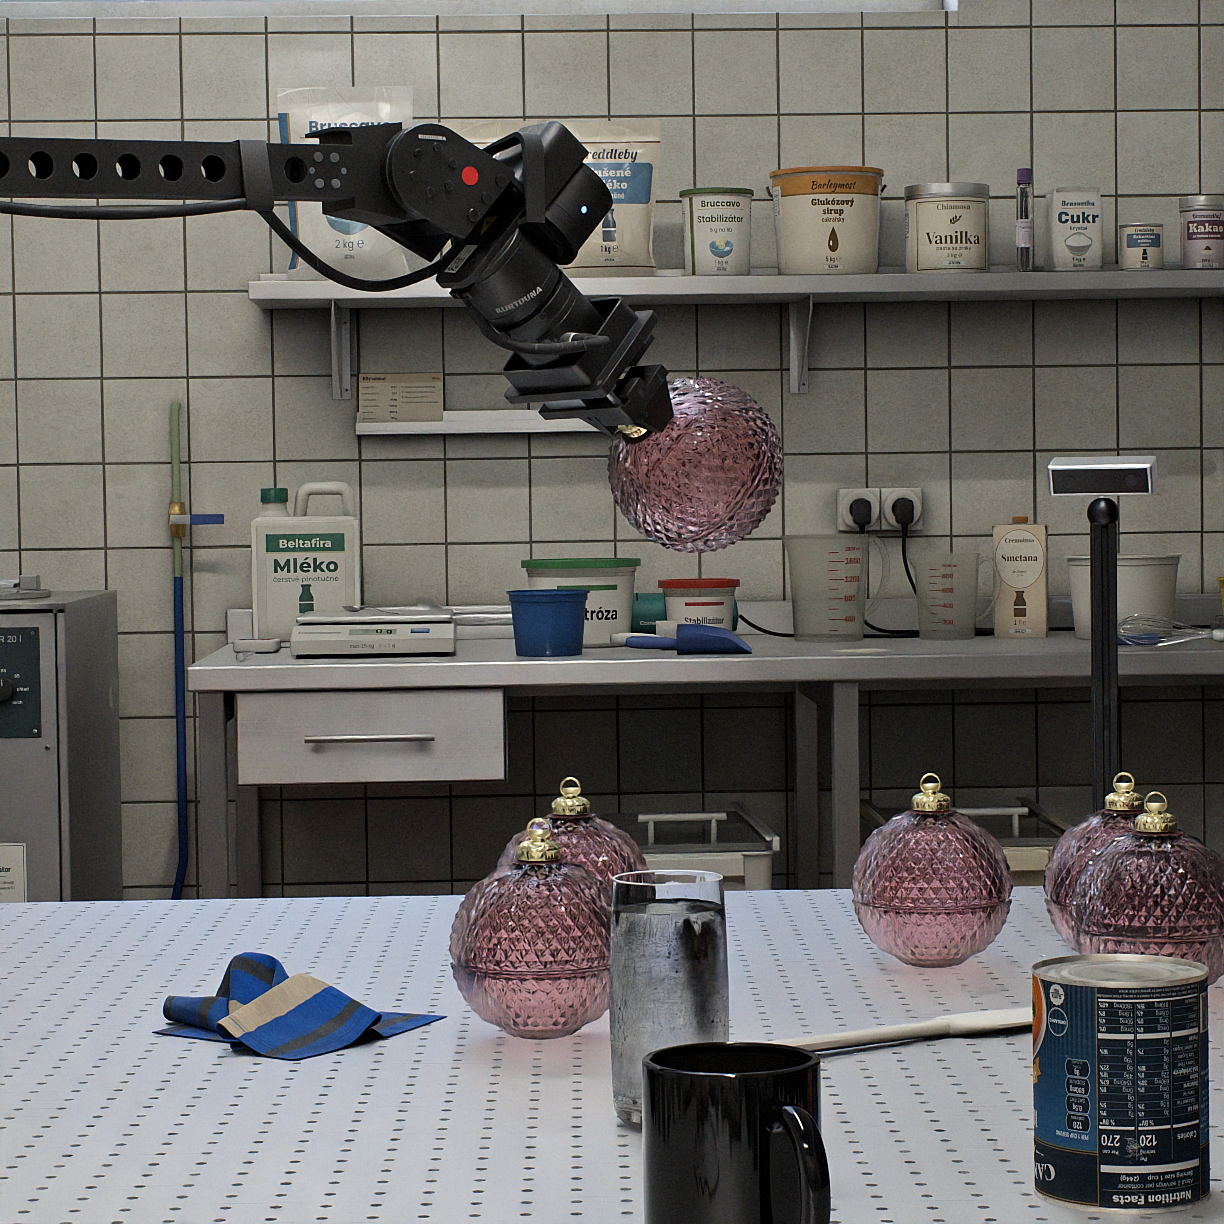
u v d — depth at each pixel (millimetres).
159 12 5411
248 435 5276
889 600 5315
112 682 5108
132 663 5283
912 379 5318
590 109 5278
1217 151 5324
